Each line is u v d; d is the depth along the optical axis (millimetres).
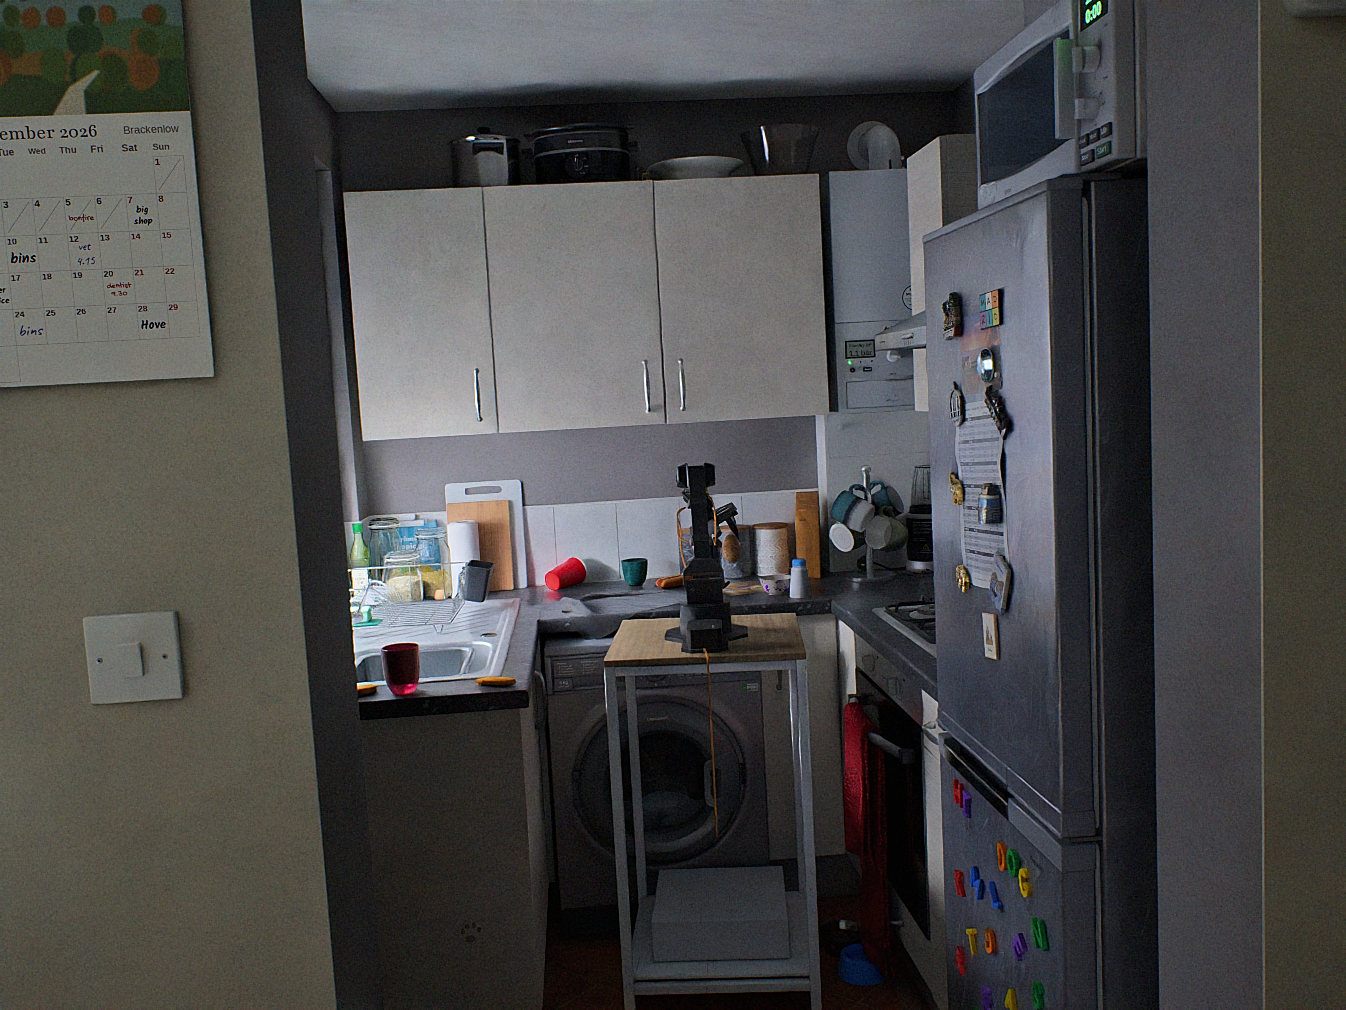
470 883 2489
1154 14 1348
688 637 2677
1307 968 1247
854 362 3517
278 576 1116
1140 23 1445
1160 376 1386
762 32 3031
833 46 3193
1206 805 1341
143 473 1097
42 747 1112
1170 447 1373
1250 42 1166
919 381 3287
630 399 3451
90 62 1051
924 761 2523
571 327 3417
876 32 3085
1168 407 1372
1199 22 1256
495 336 3401
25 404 1082
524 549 3755
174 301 1076
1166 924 1455
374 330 3370
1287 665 1213
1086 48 1482
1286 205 1167
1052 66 1651
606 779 3164
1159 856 1462
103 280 1069
